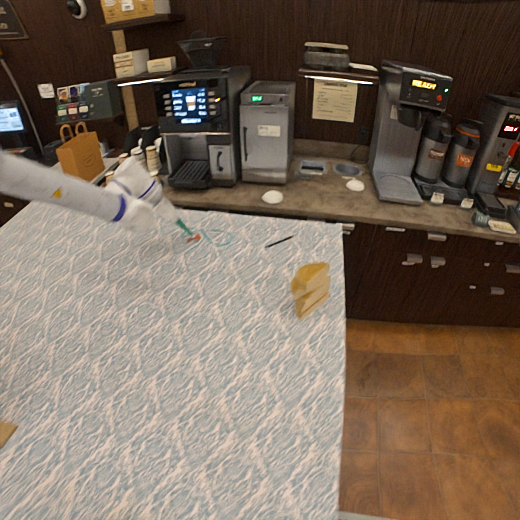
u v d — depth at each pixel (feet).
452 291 4.964
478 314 5.263
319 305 3.072
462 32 3.780
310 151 5.857
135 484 1.702
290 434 2.064
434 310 5.389
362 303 5.578
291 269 3.511
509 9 3.515
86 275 3.422
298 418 2.170
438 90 3.267
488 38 3.756
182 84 3.717
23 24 4.791
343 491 3.607
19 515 1.567
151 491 1.675
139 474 1.759
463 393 4.655
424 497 3.455
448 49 3.990
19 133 6.084
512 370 4.886
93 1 4.361
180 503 1.627
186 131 4.204
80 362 2.482
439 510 3.342
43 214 4.596
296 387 2.392
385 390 4.947
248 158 4.625
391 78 3.785
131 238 3.994
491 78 4.102
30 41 4.986
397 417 4.494
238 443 2.008
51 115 6.163
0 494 1.643
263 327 2.891
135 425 2.067
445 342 5.624
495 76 4.067
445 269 4.656
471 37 3.795
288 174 5.236
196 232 4.076
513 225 4.055
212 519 1.560
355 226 4.451
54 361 2.452
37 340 2.620
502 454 3.810
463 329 5.828
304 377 2.464
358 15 3.986
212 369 2.532
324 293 3.087
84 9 4.427
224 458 1.907
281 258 3.659
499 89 4.179
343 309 3.039
